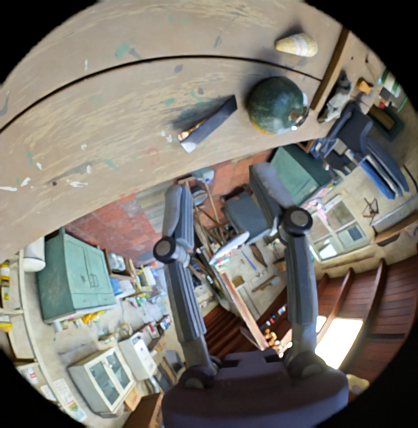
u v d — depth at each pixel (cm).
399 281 72.8
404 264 76.8
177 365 245.6
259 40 7.7
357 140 25.1
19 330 41.3
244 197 230.9
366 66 10.1
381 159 68.9
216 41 7.3
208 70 9.6
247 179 230.3
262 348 167.6
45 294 81.3
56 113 6.6
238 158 169.3
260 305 310.5
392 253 98.4
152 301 361.8
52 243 103.2
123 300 234.6
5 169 6.2
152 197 155.1
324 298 187.8
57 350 63.8
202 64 8.9
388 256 104.6
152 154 15.0
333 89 15.8
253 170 7.1
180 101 11.3
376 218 116.3
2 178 6.3
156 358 214.8
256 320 292.3
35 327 57.8
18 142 5.8
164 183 146.0
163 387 154.6
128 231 188.8
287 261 5.2
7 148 5.3
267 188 6.1
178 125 13.5
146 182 18.2
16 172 7.2
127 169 15.0
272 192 5.9
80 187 13.2
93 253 152.2
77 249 123.4
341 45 6.8
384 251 110.4
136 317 250.4
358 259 153.3
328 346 109.7
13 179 7.3
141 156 14.5
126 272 247.0
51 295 82.2
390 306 66.5
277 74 11.7
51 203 12.2
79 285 102.4
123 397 69.7
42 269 90.7
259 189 6.5
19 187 8.3
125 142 12.2
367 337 68.9
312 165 154.2
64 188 12.0
